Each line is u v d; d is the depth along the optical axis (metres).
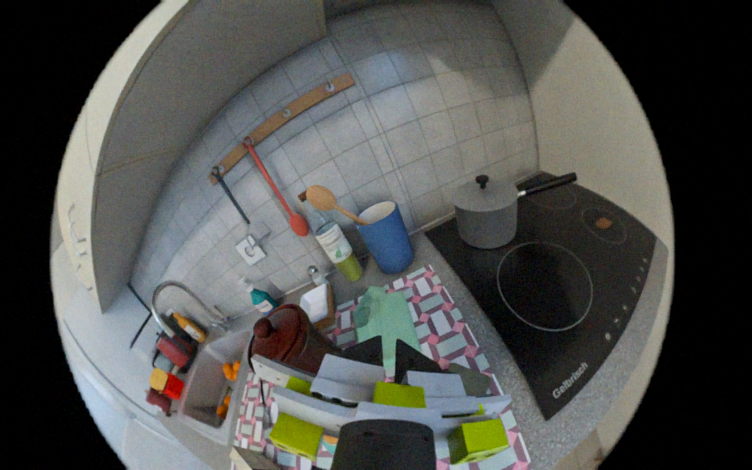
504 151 0.417
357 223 0.427
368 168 0.434
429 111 0.362
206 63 0.123
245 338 0.585
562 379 0.103
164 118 0.148
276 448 0.197
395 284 0.416
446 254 0.401
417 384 0.094
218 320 0.581
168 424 0.252
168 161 0.273
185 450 0.442
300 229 0.465
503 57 0.241
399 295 0.369
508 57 0.236
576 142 0.224
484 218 0.305
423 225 0.536
